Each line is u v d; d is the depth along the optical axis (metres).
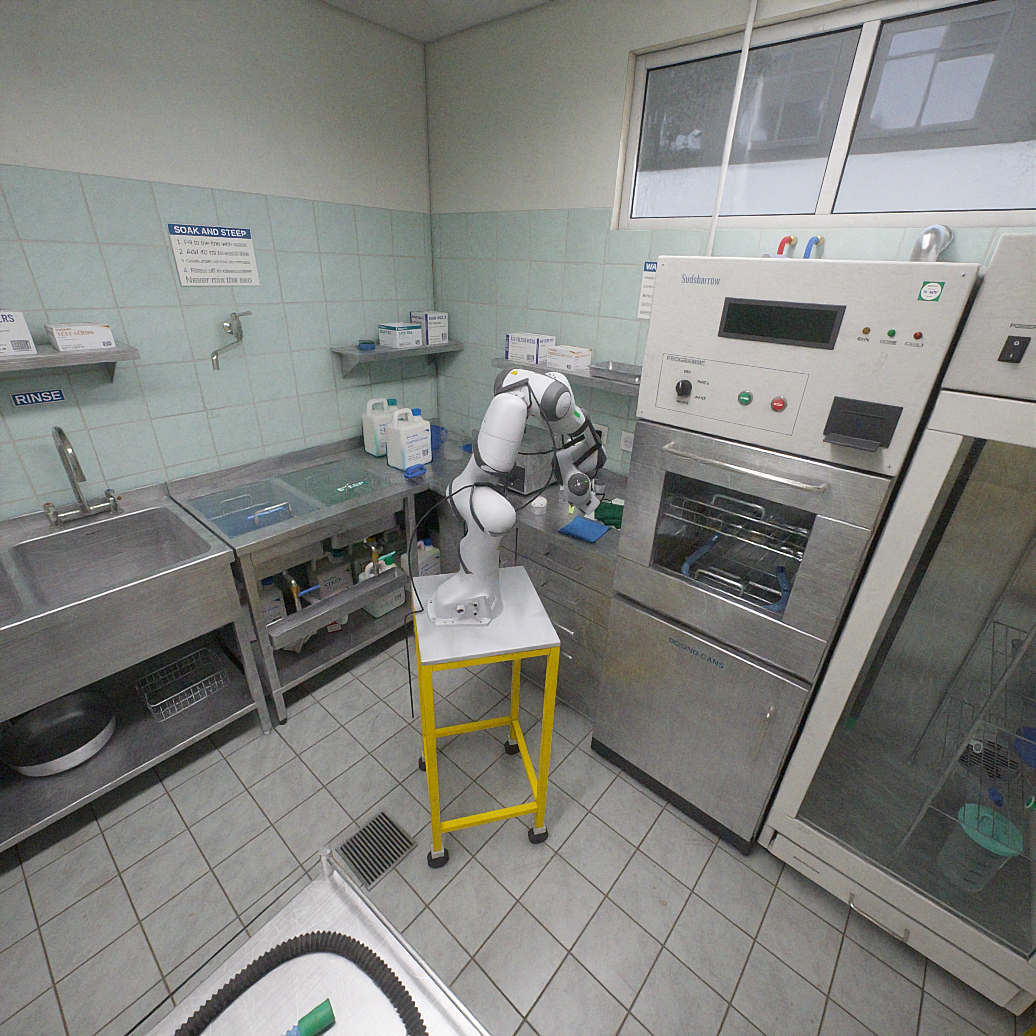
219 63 1.824
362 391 2.680
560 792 1.976
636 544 1.626
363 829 1.820
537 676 2.454
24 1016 1.350
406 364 2.833
